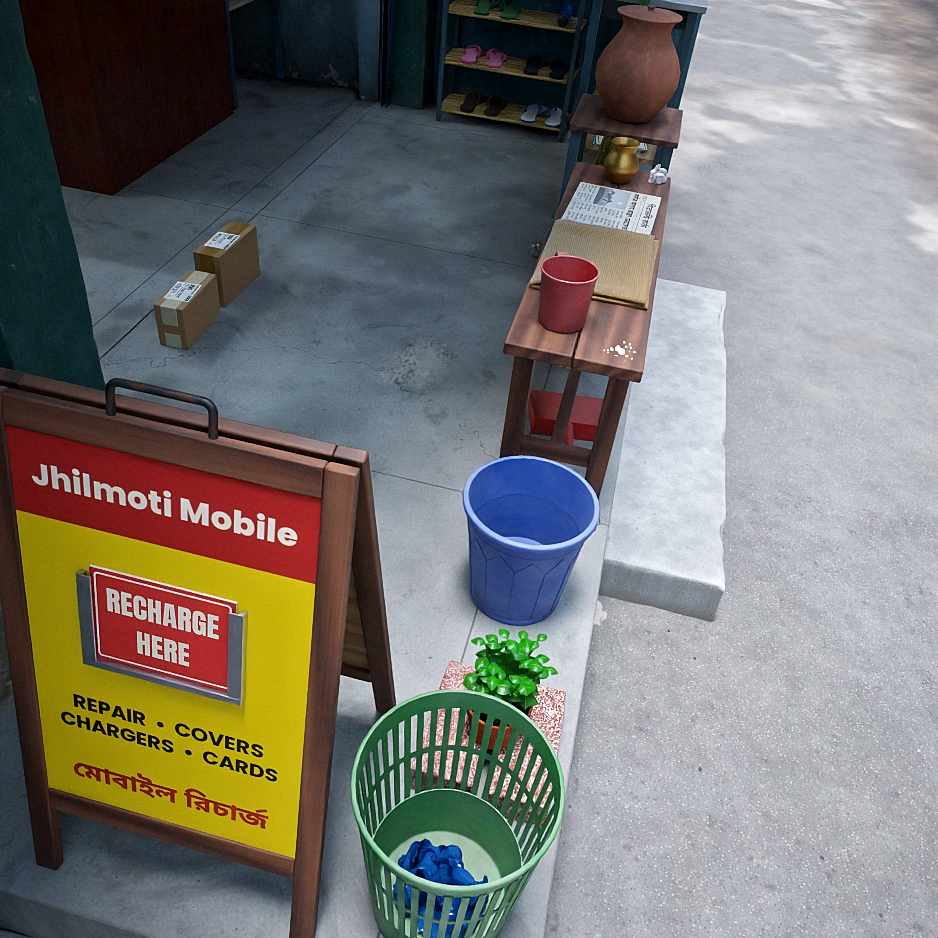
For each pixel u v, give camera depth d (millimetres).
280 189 3253
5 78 1457
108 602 1022
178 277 2675
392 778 1455
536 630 1730
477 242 3063
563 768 1499
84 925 1273
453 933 1100
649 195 2361
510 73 3802
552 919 1567
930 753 1917
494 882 984
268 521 926
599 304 1874
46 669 1102
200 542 959
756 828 1741
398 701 1572
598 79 2572
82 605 1022
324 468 879
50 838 1251
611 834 1705
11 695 1507
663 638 2103
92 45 2786
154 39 3114
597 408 2340
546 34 3909
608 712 1920
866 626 2193
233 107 3858
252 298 2620
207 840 1178
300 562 942
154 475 932
